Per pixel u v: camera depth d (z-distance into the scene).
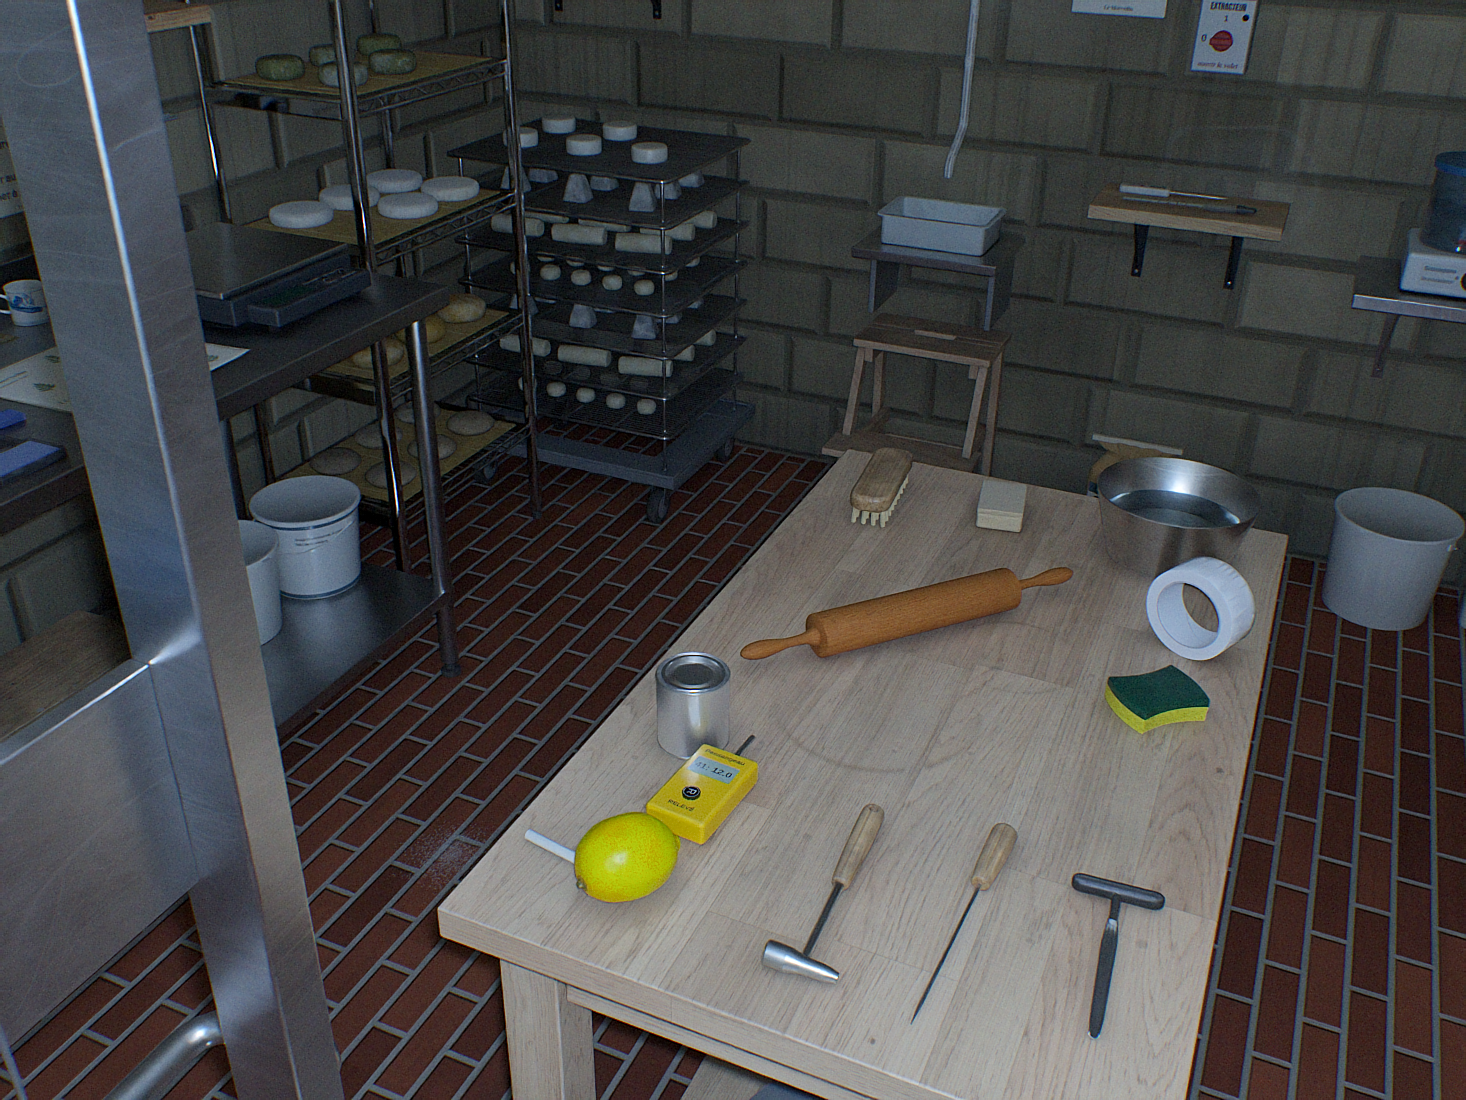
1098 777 1.336
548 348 3.662
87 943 0.749
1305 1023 2.159
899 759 1.356
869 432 3.545
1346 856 2.504
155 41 2.645
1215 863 1.229
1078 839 1.255
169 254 0.641
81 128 0.592
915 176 3.472
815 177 3.585
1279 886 2.432
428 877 2.423
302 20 2.997
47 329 2.344
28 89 0.595
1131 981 1.105
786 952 1.101
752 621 1.580
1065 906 1.179
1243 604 1.476
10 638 2.629
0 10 0.582
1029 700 1.449
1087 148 3.266
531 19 3.725
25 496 1.802
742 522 3.627
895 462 1.858
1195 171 3.188
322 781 2.654
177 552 0.694
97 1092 2.014
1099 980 1.103
